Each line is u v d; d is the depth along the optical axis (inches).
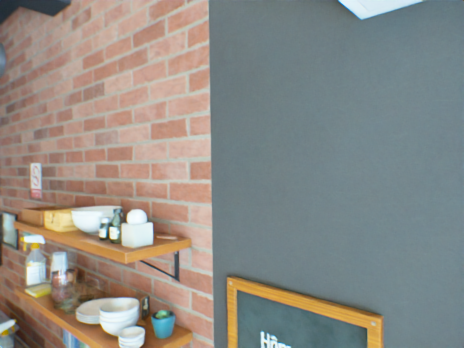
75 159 68.69
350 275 31.41
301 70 34.37
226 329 41.89
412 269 27.95
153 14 50.52
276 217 36.70
